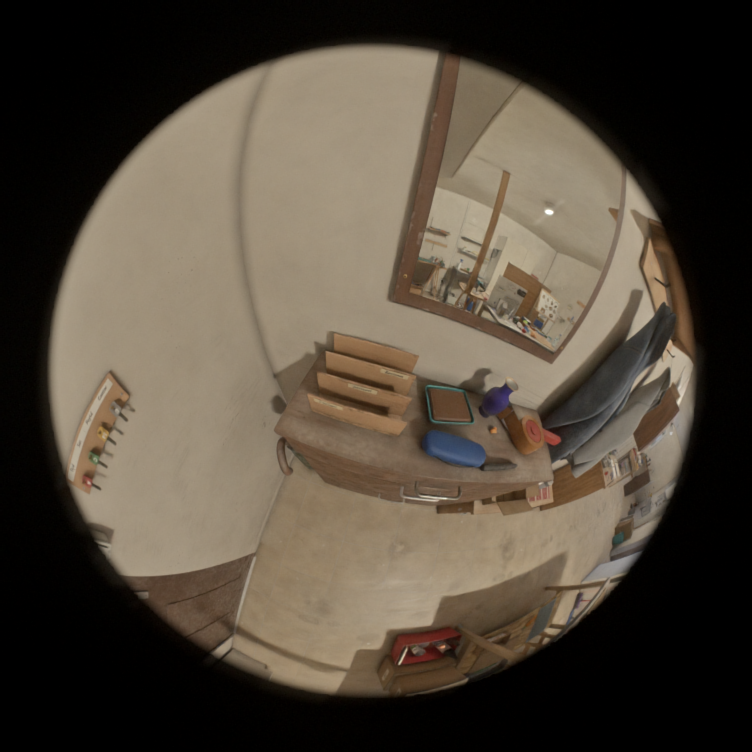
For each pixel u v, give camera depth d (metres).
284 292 0.393
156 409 0.174
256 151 0.113
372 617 0.327
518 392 0.433
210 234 0.197
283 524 0.747
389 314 0.381
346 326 0.431
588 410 0.240
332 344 0.484
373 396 0.350
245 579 0.344
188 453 0.264
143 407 0.137
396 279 0.320
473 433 0.376
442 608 0.347
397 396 0.332
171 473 0.190
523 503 0.504
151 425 0.155
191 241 0.160
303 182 0.194
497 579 0.437
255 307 0.445
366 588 0.514
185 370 0.256
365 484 0.562
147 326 0.132
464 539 0.768
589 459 0.356
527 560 0.473
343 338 0.385
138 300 0.095
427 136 0.098
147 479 0.107
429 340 0.402
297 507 0.854
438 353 0.421
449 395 0.424
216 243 0.226
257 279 0.374
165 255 0.117
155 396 0.172
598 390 0.214
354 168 0.171
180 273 0.172
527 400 0.443
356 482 0.573
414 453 0.330
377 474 0.376
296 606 0.315
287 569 0.523
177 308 0.197
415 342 0.416
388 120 0.081
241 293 0.380
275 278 0.366
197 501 0.258
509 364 0.379
